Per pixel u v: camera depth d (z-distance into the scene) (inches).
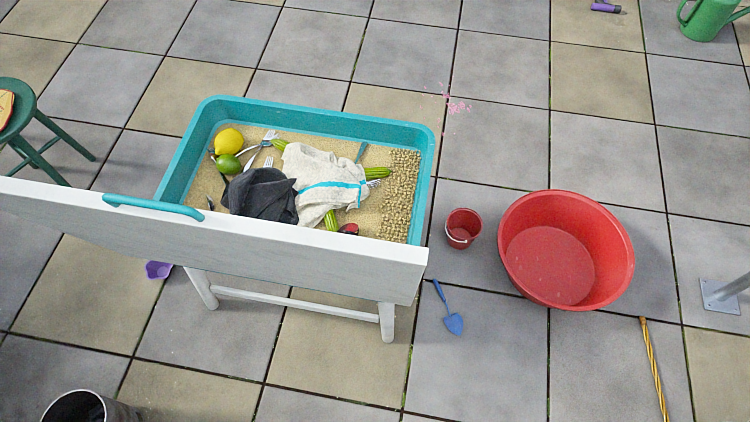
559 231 73.74
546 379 63.07
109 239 37.97
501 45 94.33
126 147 81.61
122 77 89.64
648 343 64.78
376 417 60.67
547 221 73.39
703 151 81.63
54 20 97.47
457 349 64.91
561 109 86.18
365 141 59.64
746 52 93.63
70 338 65.41
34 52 92.82
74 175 78.68
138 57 92.26
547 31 96.48
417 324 66.64
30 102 63.02
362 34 95.77
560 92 88.19
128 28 96.35
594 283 69.34
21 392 61.96
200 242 30.68
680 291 69.20
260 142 59.72
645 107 86.49
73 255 71.56
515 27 97.02
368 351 64.72
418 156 58.79
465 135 83.12
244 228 25.26
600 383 62.80
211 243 30.24
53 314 67.07
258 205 52.95
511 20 98.05
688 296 68.80
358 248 24.72
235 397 61.77
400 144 59.32
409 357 64.47
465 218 71.86
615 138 82.94
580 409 61.22
